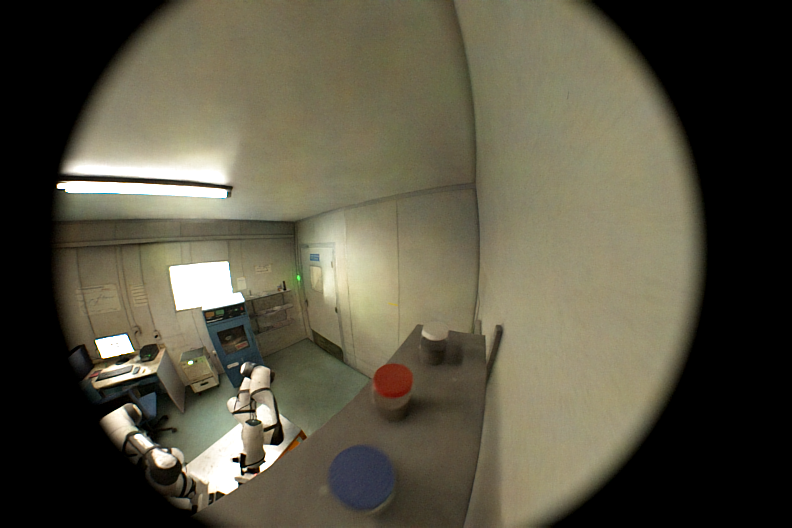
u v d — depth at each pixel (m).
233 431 0.378
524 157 0.124
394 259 1.529
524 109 0.084
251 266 2.056
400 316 1.524
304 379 1.707
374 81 0.281
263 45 0.114
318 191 1.219
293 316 2.664
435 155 0.701
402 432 0.131
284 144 0.521
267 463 0.274
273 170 0.728
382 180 1.075
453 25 0.103
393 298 1.562
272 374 0.628
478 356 0.270
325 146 0.598
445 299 1.250
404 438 0.120
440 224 1.245
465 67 0.201
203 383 0.870
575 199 0.054
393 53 0.192
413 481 0.058
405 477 0.064
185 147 0.282
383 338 1.673
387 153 0.701
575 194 0.053
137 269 0.583
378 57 0.204
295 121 0.401
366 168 0.868
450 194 1.172
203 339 1.230
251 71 0.163
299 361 2.092
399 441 0.116
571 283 0.061
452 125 0.452
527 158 0.117
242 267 1.927
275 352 2.204
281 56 0.156
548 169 0.081
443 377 0.234
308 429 0.928
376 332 1.728
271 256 2.368
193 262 1.273
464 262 1.147
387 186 1.208
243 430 0.217
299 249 2.663
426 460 0.083
